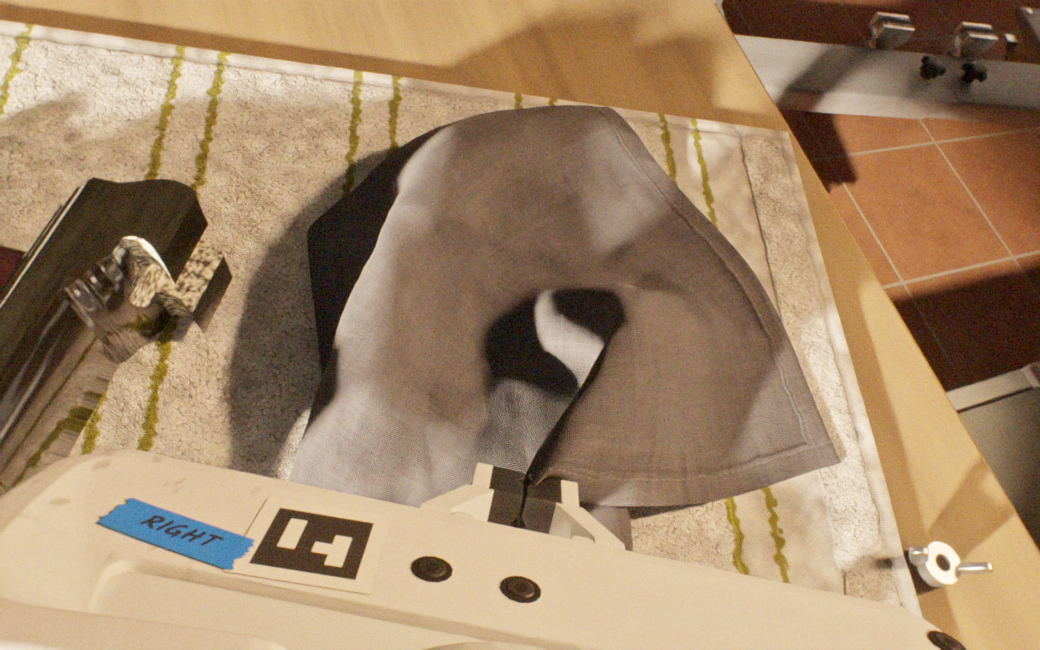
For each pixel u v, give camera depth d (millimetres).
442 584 146
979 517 302
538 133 304
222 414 244
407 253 251
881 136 1602
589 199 316
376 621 136
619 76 372
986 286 1465
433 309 263
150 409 240
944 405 324
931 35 1829
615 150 326
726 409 288
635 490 245
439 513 171
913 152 1603
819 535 276
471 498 195
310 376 257
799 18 1729
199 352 252
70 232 215
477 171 277
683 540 262
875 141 1589
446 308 271
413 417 237
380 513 164
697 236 328
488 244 289
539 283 294
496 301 288
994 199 1595
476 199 276
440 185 263
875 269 1413
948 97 1377
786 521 275
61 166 271
